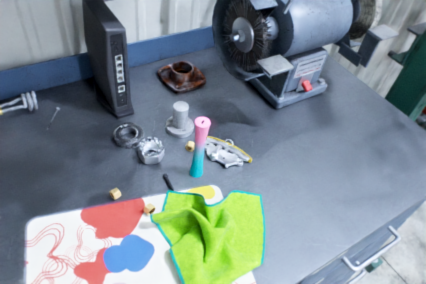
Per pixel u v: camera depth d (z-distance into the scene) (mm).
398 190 765
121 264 584
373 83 1943
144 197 674
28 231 602
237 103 889
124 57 716
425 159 839
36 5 752
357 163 803
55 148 727
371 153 830
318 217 694
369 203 732
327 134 854
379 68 1857
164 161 739
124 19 884
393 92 1200
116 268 579
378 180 777
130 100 803
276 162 775
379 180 777
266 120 860
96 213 639
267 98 901
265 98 915
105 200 662
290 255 634
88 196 663
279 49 789
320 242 659
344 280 1219
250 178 737
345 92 974
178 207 666
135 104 841
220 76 953
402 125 911
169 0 895
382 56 1781
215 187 709
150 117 819
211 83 929
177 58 983
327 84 988
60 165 701
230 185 719
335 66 1053
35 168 689
